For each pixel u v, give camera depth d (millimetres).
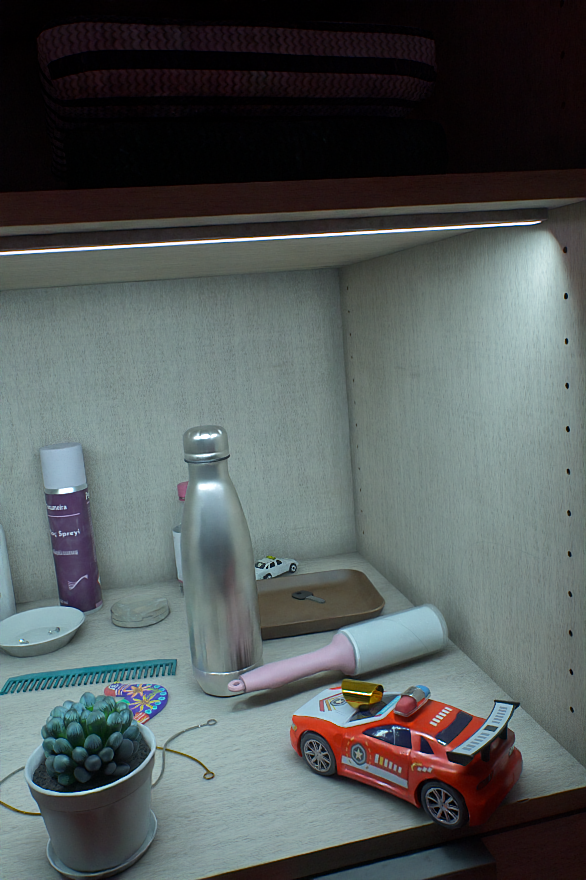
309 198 434
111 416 1002
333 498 1092
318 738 574
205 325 1012
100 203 408
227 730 657
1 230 412
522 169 555
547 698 610
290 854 500
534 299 560
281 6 867
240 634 700
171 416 1020
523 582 626
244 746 630
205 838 522
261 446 1056
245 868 492
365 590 931
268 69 467
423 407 797
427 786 514
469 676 717
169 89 461
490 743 500
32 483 991
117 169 455
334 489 1091
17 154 927
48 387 977
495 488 656
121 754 495
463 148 642
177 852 510
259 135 477
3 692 755
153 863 502
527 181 463
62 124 500
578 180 471
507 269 593
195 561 687
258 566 1012
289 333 1040
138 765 509
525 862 541
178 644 841
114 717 501
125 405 1004
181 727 668
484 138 605
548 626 595
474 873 503
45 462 916
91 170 455
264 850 506
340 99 500
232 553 687
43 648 832
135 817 497
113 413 1002
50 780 499
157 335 999
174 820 543
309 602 922
